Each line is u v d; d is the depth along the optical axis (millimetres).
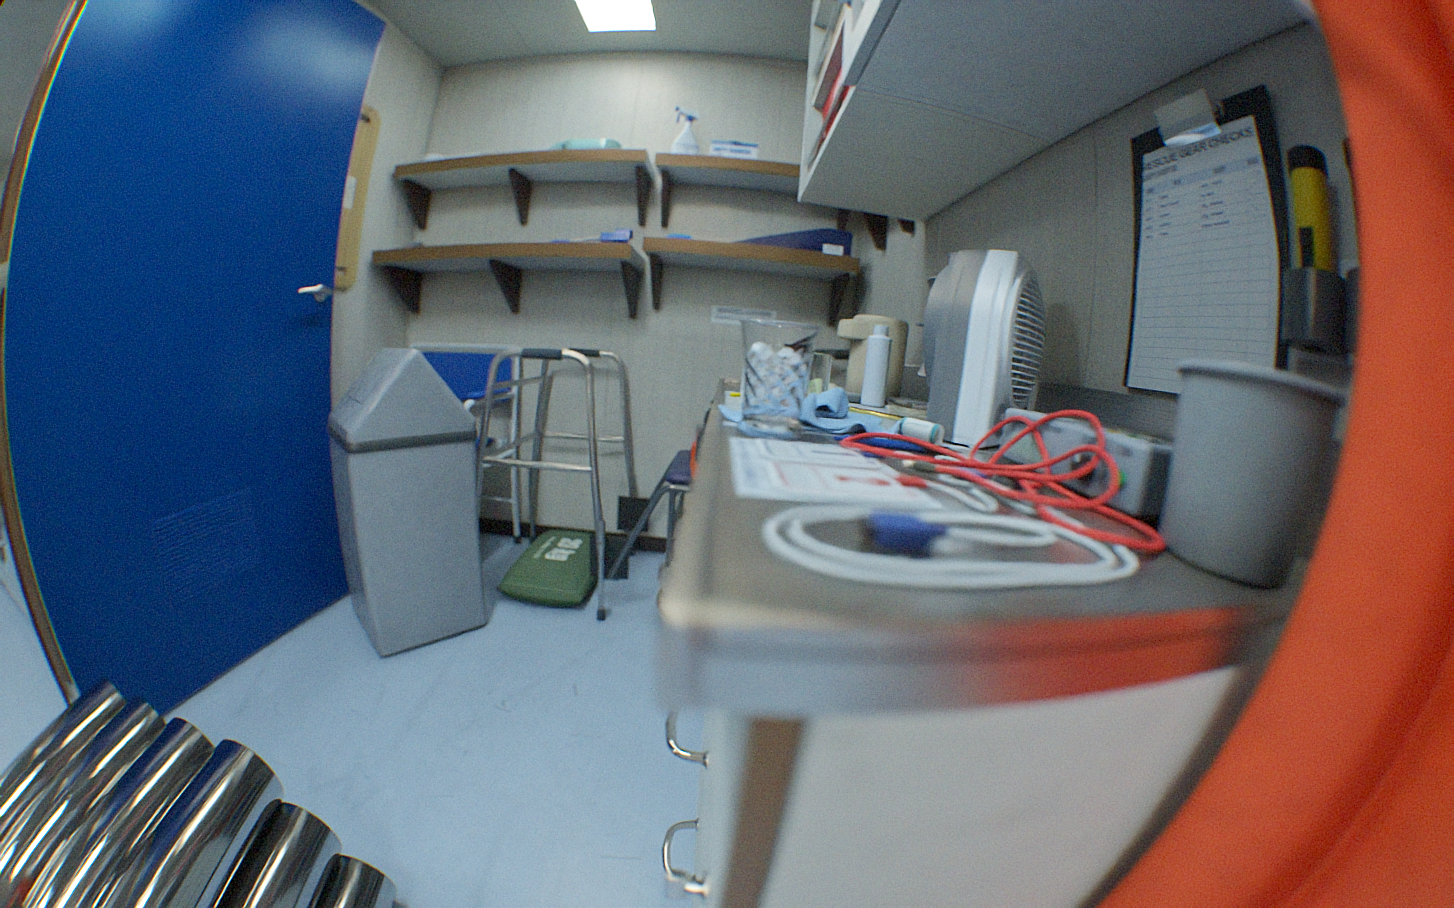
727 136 1782
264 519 1043
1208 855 119
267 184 840
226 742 403
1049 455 410
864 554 215
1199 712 151
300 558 1190
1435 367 53
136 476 611
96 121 263
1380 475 81
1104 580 193
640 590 1813
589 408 1445
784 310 1951
